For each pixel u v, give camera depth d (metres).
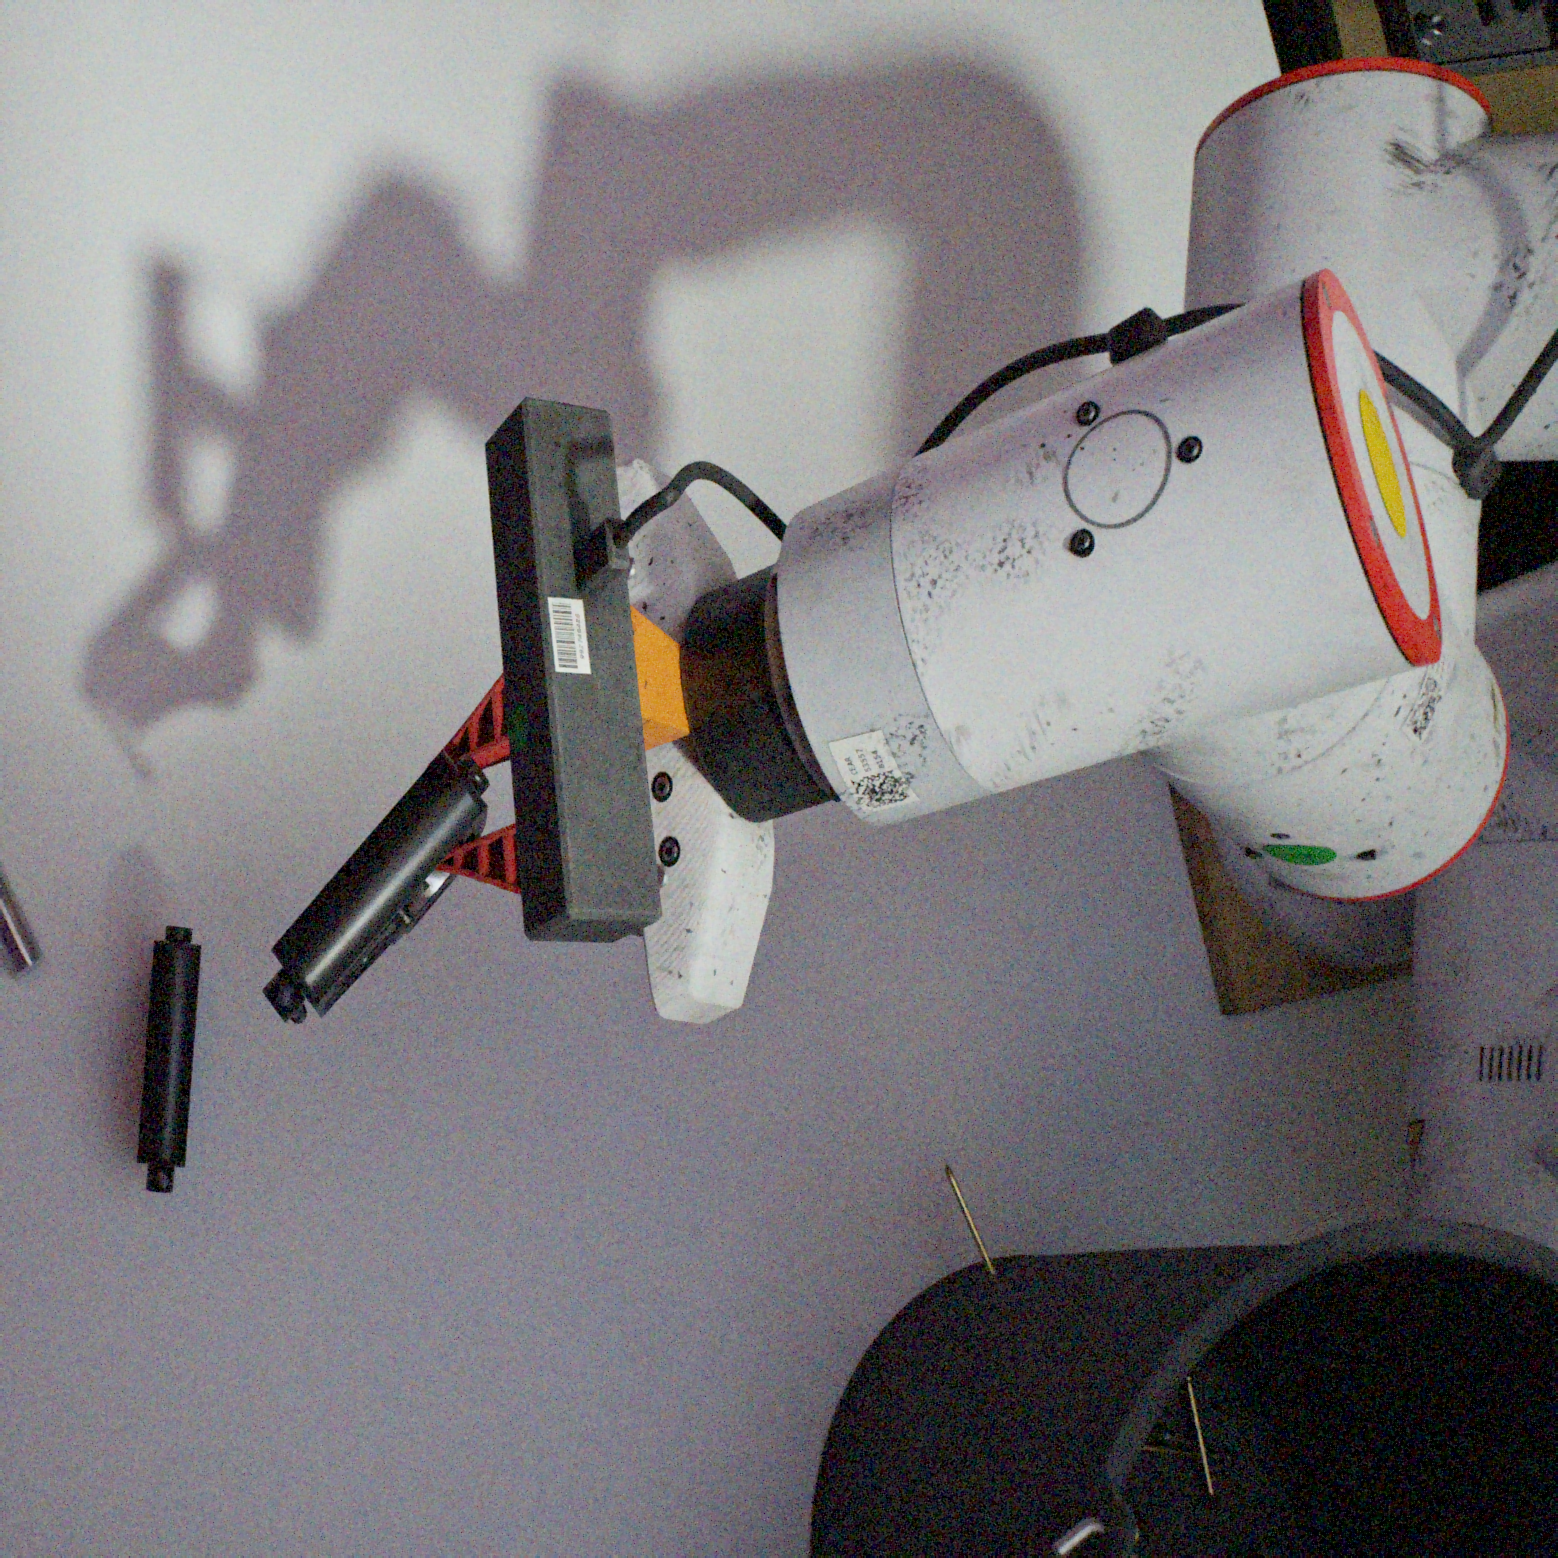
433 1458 0.761
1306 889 0.480
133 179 0.863
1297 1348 0.725
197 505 0.834
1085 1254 0.715
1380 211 0.445
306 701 0.820
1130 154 0.916
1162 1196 0.812
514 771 0.440
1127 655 0.374
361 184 0.873
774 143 0.898
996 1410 0.625
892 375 0.879
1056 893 0.835
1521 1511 0.645
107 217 0.858
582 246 0.878
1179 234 0.909
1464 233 0.433
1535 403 0.435
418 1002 0.798
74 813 0.801
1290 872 0.469
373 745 0.819
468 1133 0.789
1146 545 0.364
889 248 0.893
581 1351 0.776
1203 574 0.358
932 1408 0.679
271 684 0.821
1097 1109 0.817
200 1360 0.761
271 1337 0.765
